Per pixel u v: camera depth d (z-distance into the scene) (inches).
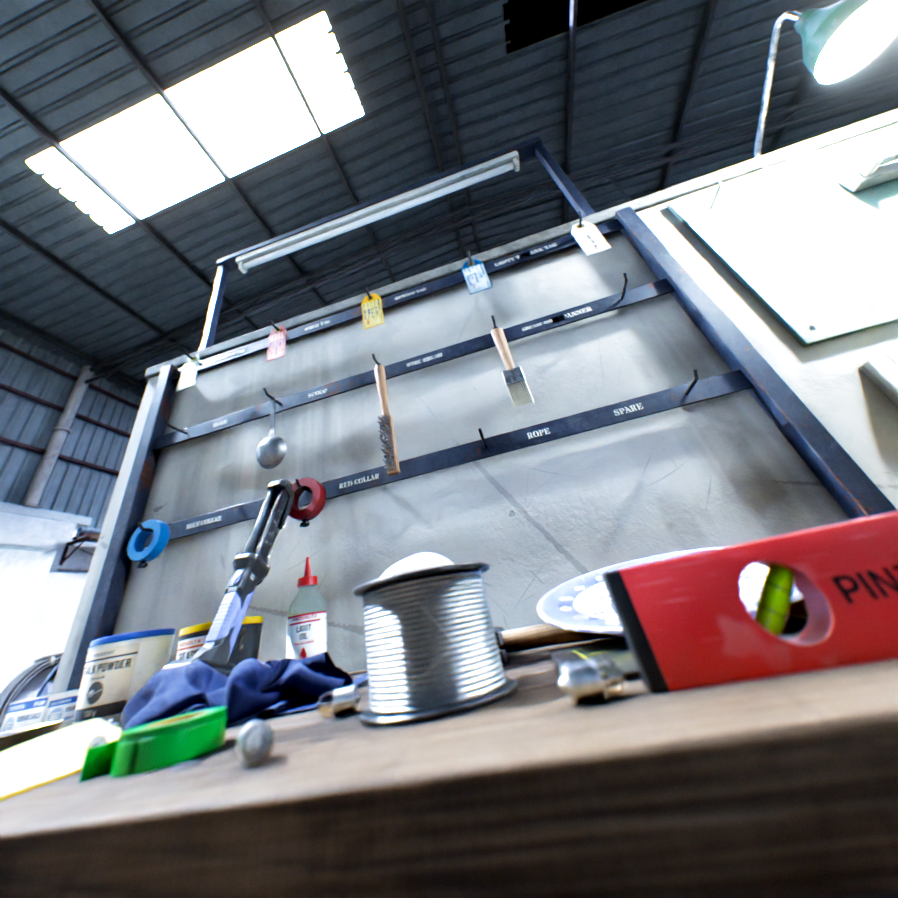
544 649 16.60
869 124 37.52
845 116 213.62
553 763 5.17
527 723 6.83
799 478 24.67
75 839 6.28
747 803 4.53
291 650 22.61
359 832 5.35
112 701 22.01
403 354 39.83
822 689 5.66
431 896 4.85
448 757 5.93
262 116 178.00
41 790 9.11
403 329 41.71
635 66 186.56
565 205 243.85
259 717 13.05
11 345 232.44
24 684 179.42
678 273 33.44
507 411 33.05
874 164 32.16
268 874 5.39
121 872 5.88
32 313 227.55
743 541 23.82
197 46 154.10
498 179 229.71
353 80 176.43
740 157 229.53
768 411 26.69
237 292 252.90
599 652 11.84
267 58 161.97
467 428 33.29
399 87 183.08
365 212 59.94
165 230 209.25
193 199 200.61
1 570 218.52
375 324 39.66
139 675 23.15
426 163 215.70
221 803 6.00
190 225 209.94
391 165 211.63
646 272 36.47
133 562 35.95
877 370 25.72
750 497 24.89
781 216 34.80
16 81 149.04
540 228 262.35
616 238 39.78
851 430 25.22
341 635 27.57
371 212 60.10
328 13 156.13
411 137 202.57
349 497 33.08
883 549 7.03
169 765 8.96
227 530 34.84
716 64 187.49
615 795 4.85
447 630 9.49
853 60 34.40
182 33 150.09
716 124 211.97
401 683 9.04
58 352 254.26
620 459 28.38
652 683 7.10
